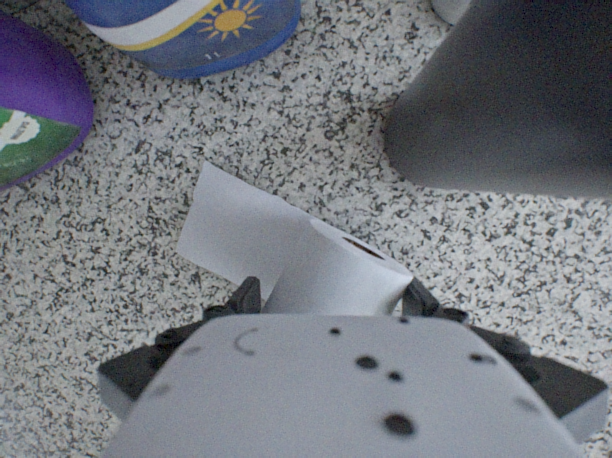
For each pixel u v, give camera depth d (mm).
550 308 207
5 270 244
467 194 206
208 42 167
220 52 180
